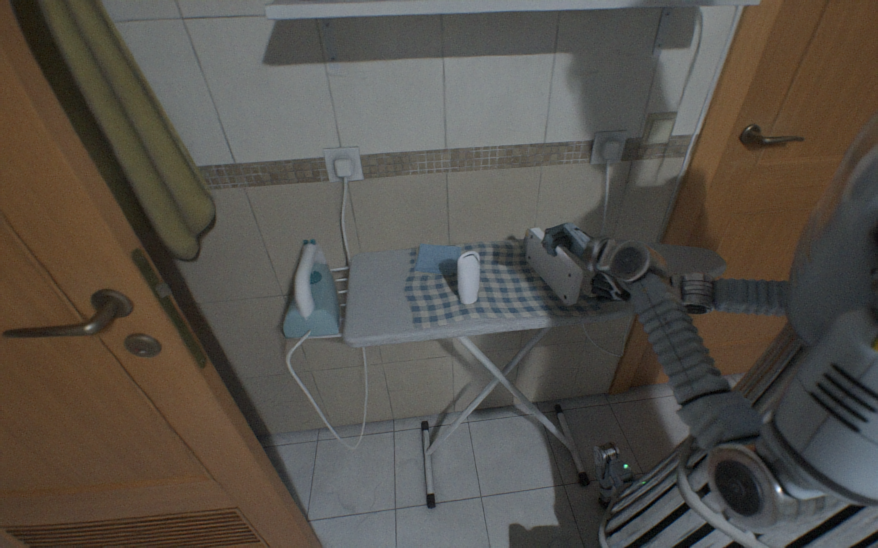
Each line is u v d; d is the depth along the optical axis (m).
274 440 1.624
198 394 0.745
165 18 0.781
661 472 0.916
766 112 1.069
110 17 0.768
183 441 0.843
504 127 1.000
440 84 0.920
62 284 0.572
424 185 1.067
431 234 1.162
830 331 0.356
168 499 0.969
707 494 0.724
